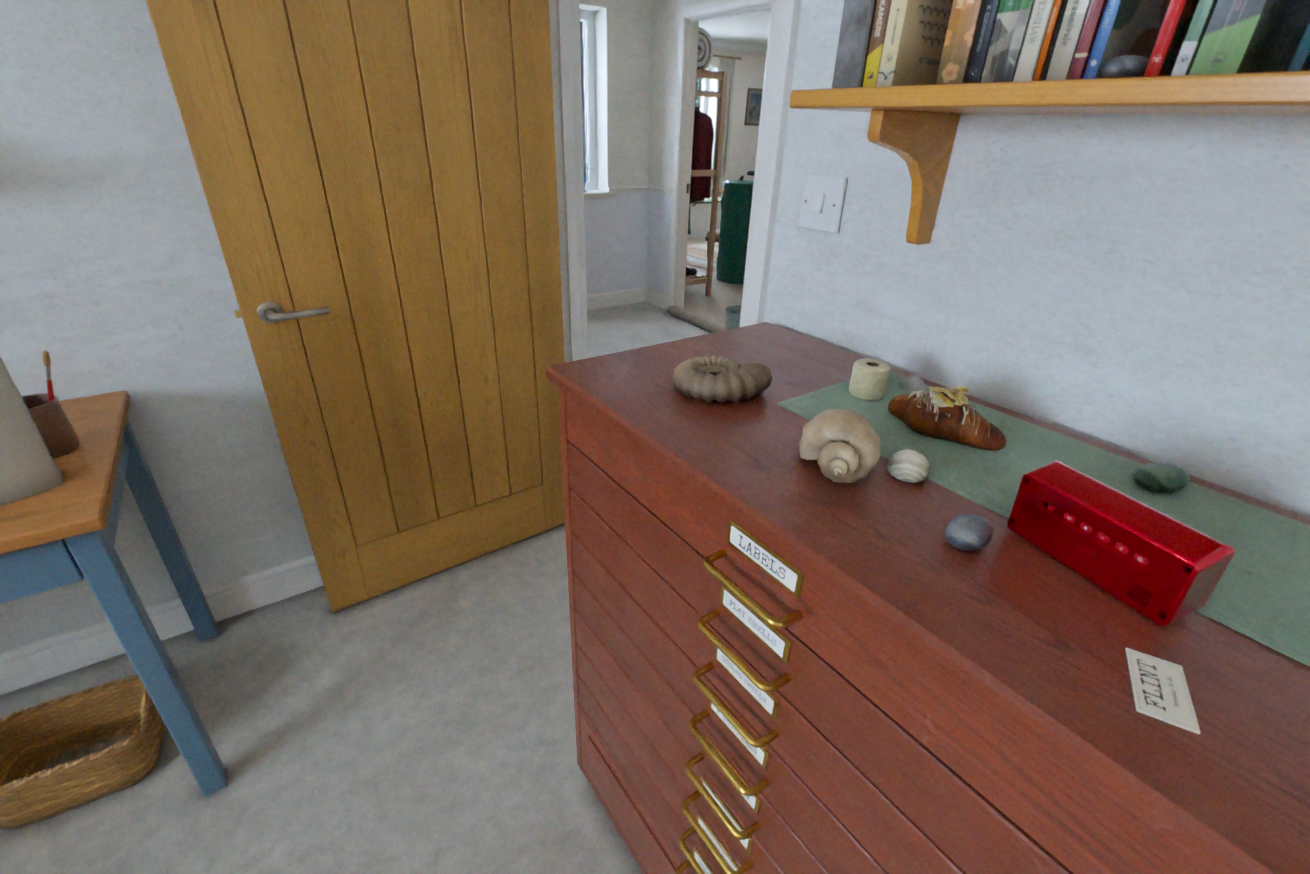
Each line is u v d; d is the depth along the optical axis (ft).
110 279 4.424
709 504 2.122
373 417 5.441
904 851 1.734
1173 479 1.955
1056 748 1.216
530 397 6.354
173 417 4.996
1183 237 2.047
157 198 4.392
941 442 2.295
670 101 14.006
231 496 5.499
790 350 3.217
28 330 4.283
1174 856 1.126
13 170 3.936
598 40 13.655
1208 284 2.024
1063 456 2.218
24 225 4.064
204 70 3.869
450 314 5.488
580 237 6.095
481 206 5.277
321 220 4.584
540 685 5.280
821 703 1.880
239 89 4.008
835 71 2.400
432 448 5.902
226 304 4.890
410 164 4.799
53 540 3.149
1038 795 1.330
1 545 3.034
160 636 5.592
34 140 3.935
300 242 4.559
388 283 5.053
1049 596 1.548
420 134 4.757
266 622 5.854
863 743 1.765
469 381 5.857
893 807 1.732
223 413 5.193
